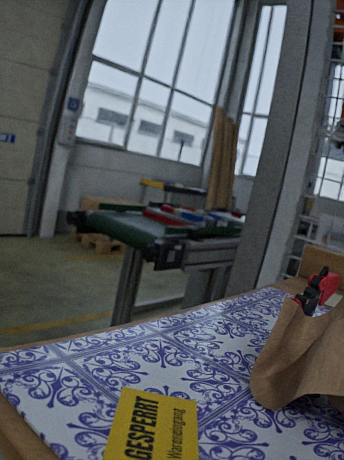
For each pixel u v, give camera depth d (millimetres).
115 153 5123
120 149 5233
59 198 4371
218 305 346
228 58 6403
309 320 263
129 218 1273
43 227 4300
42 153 4067
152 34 5046
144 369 209
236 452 145
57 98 4003
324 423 174
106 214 1252
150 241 1077
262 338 286
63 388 171
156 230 1165
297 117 681
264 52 6150
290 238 698
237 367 231
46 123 4081
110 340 235
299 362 201
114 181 5246
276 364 230
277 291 430
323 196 5496
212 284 1287
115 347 228
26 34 3533
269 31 6083
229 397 194
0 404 147
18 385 162
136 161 5458
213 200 2805
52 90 4009
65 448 128
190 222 1276
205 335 274
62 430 139
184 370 217
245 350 259
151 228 1180
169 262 1080
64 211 4739
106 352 219
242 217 1808
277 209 707
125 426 152
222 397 193
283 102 700
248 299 380
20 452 124
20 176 3963
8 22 3327
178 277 4035
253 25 6186
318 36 644
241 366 234
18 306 2452
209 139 6697
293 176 687
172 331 270
